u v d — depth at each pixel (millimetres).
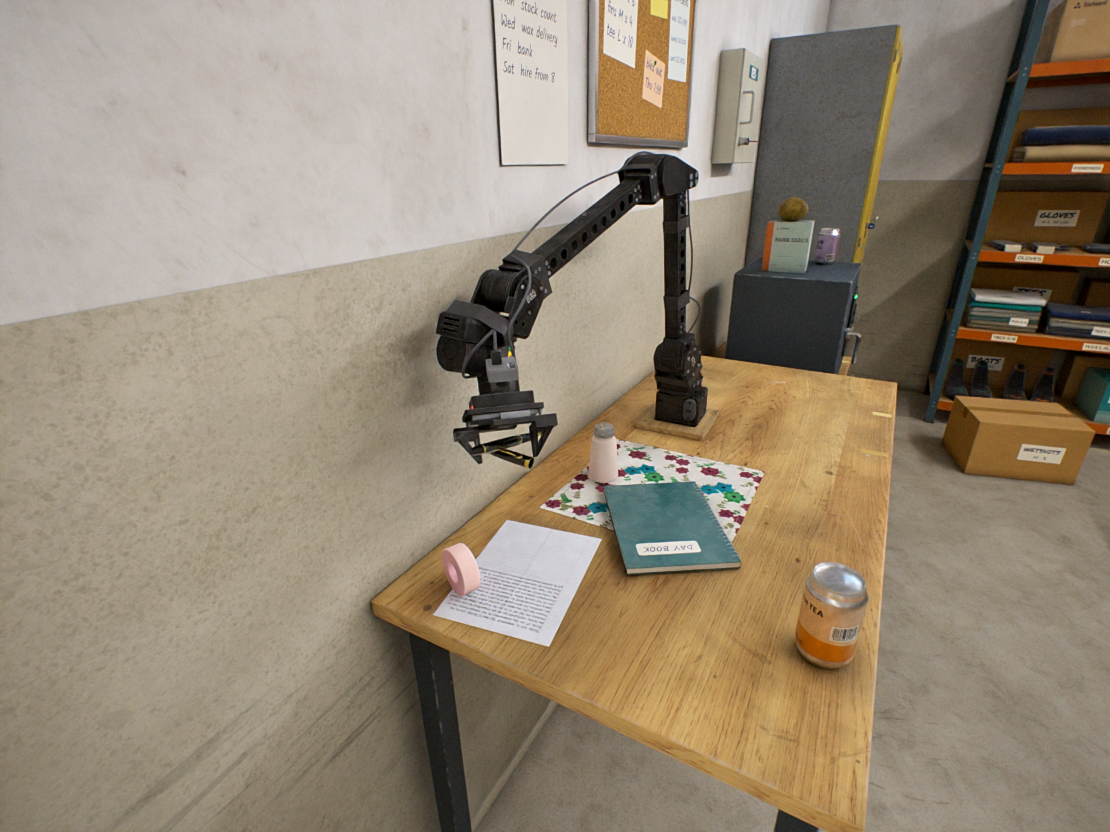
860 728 601
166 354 506
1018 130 2747
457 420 894
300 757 739
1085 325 2657
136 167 461
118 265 463
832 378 1576
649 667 679
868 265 3395
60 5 403
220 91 504
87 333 453
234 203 533
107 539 493
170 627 557
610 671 674
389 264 712
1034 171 2510
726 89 1677
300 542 674
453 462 905
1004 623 1739
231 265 542
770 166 2256
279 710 694
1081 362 2931
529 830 1217
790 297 1742
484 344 738
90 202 439
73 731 499
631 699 638
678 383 1238
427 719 898
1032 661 1606
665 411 1284
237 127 523
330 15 581
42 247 419
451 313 718
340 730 795
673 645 709
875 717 1452
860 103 2043
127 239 465
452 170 779
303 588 691
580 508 994
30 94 398
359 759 843
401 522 824
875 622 739
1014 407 2599
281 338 602
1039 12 2330
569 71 983
